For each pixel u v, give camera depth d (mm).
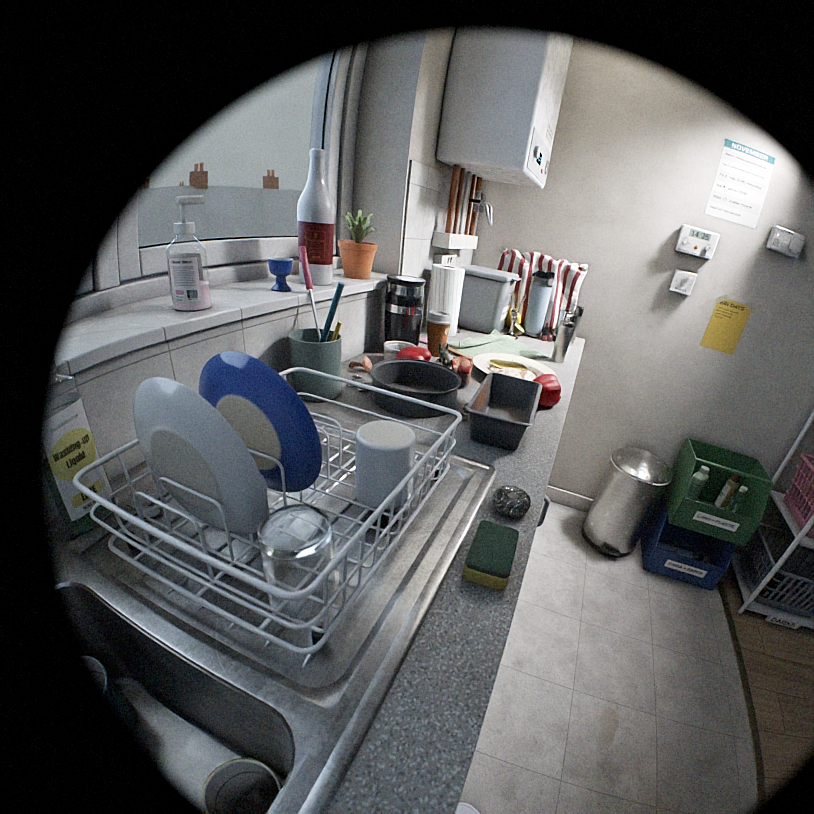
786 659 1490
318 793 255
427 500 581
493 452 728
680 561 1762
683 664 1424
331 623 384
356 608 408
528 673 1312
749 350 1539
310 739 288
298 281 861
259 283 793
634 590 1722
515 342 1436
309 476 456
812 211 1205
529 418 734
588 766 1074
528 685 1274
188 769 357
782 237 1263
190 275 532
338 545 477
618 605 1634
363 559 374
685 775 1069
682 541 2049
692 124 1204
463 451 713
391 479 487
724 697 1317
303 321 795
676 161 1291
